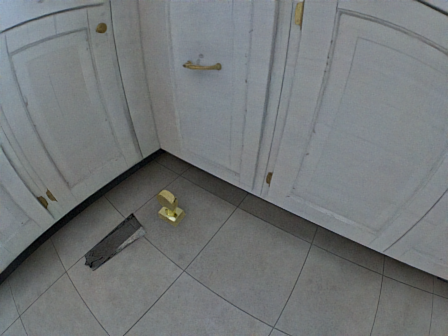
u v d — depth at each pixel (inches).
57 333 9.76
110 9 14.07
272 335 13.63
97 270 17.62
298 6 9.44
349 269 18.64
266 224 24.57
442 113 6.80
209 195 28.48
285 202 20.05
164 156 35.92
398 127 9.54
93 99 17.47
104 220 23.50
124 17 15.93
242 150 19.61
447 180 8.06
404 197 11.53
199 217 25.24
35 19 7.68
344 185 14.66
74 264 17.46
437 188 8.92
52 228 19.73
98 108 18.54
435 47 5.17
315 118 13.29
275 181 19.20
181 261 20.07
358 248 20.80
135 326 13.46
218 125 19.57
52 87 12.64
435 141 7.98
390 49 7.35
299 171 17.12
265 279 18.61
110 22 14.90
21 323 8.07
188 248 21.48
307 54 10.78
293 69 12.66
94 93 17.31
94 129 19.01
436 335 7.05
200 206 26.76
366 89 9.77
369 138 11.35
